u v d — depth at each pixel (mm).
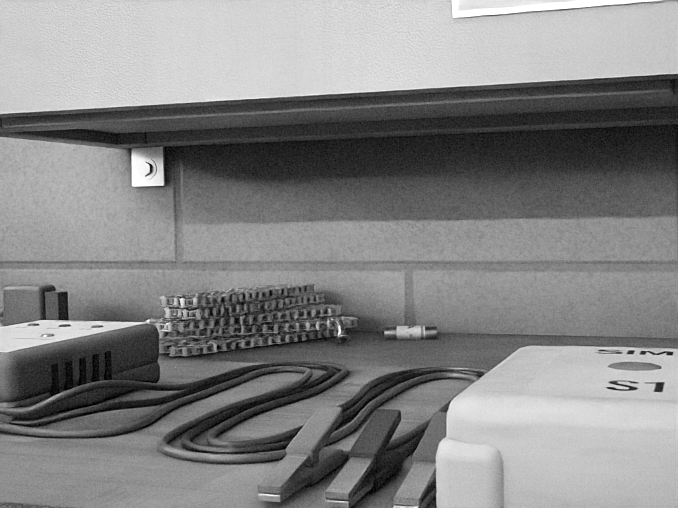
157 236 857
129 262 867
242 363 628
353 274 799
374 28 535
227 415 453
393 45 532
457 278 771
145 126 764
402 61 531
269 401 488
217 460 373
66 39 599
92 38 593
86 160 877
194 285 847
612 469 228
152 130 801
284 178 815
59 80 602
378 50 535
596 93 524
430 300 779
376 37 535
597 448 229
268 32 556
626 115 691
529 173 749
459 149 766
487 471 236
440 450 241
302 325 747
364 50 538
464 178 766
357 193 795
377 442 338
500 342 707
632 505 227
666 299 720
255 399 491
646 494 225
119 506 321
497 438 236
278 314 712
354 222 797
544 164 745
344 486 313
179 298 647
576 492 231
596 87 523
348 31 540
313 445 342
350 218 798
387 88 534
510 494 236
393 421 352
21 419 436
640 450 225
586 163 735
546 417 233
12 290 791
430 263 778
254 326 706
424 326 730
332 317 753
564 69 503
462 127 730
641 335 727
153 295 861
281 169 816
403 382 547
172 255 853
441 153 771
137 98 585
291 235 816
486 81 517
